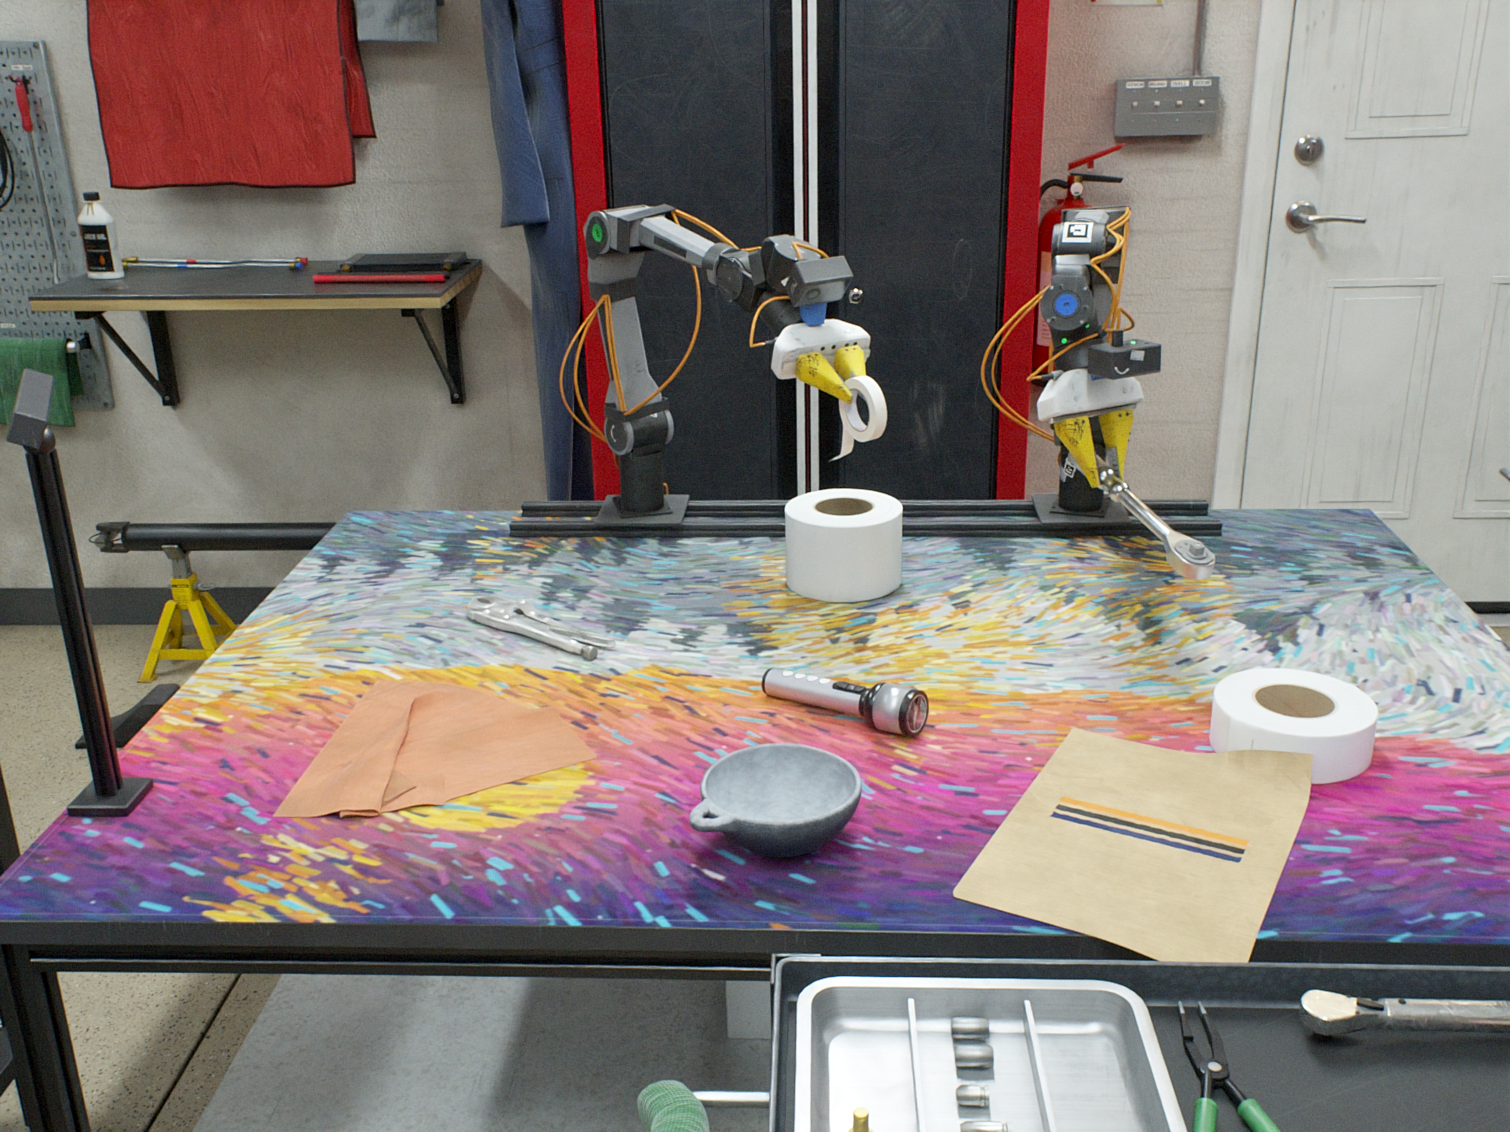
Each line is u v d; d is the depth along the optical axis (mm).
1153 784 1485
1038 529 2151
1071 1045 952
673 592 1986
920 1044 956
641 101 2807
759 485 3070
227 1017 2316
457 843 1413
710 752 1569
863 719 1631
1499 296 3331
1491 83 3174
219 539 3382
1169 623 1854
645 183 2860
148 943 1318
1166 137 3237
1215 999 991
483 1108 1781
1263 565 2028
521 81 2867
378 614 1938
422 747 1572
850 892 1322
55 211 3385
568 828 1433
